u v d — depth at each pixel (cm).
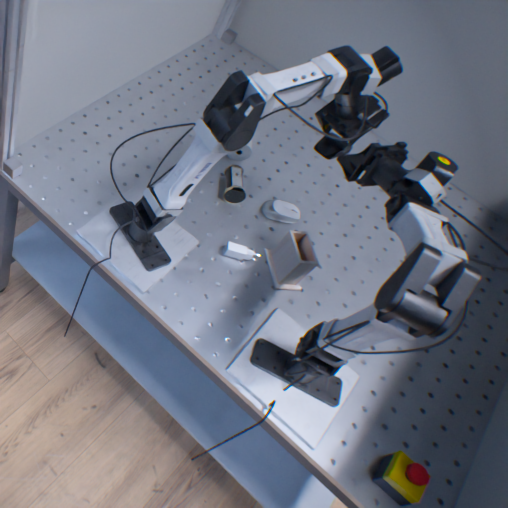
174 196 110.2
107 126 149.4
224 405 153.5
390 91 155.8
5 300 189.6
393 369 115.8
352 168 109.6
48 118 141.3
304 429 103.4
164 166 143.2
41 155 138.9
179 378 156.5
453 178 155.5
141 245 123.3
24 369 175.4
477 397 114.6
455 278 75.5
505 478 93.5
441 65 142.4
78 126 147.6
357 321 89.3
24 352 179.0
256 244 131.5
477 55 135.1
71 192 132.8
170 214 114.7
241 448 146.7
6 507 150.3
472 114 143.0
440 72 143.4
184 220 132.7
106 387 175.8
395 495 97.6
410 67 148.3
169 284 120.6
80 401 171.7
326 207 142.9
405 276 76.7
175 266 123.9
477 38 133.1
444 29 137.4
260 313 119.5
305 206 142.0
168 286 120.3
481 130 143.4
